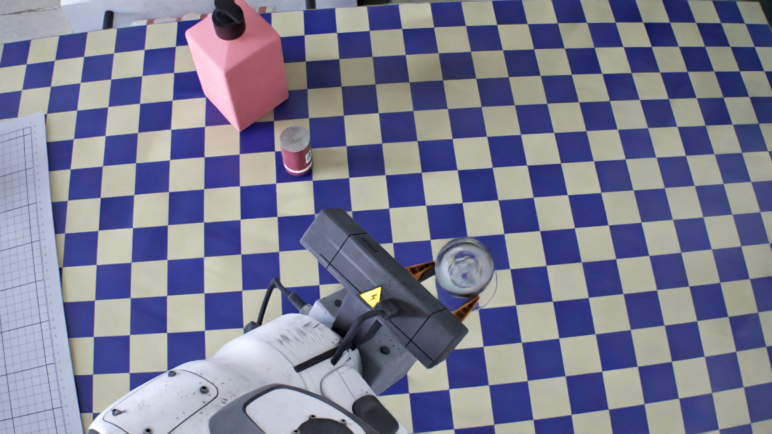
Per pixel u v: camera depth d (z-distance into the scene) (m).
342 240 0.482
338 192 0.840
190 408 0.386
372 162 0.857
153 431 0.367
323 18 0.941
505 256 0.814
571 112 0.893
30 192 0.829
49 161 0.848
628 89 0.910
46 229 0.810
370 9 0.949
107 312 0.776
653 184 0.856
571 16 0.955
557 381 0.758
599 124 0.887
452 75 0.909
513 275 0.805
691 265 0.815
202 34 0.770
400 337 0.466
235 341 0.461
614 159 0.868
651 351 0.773
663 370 0.764
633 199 0.847
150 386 0.401
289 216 0.827
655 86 0.914
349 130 0.873
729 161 0.873
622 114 0.894
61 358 0.750
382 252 0.489
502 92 0.901
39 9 1.167
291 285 0.795
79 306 0.777
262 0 1.177
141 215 0.823
